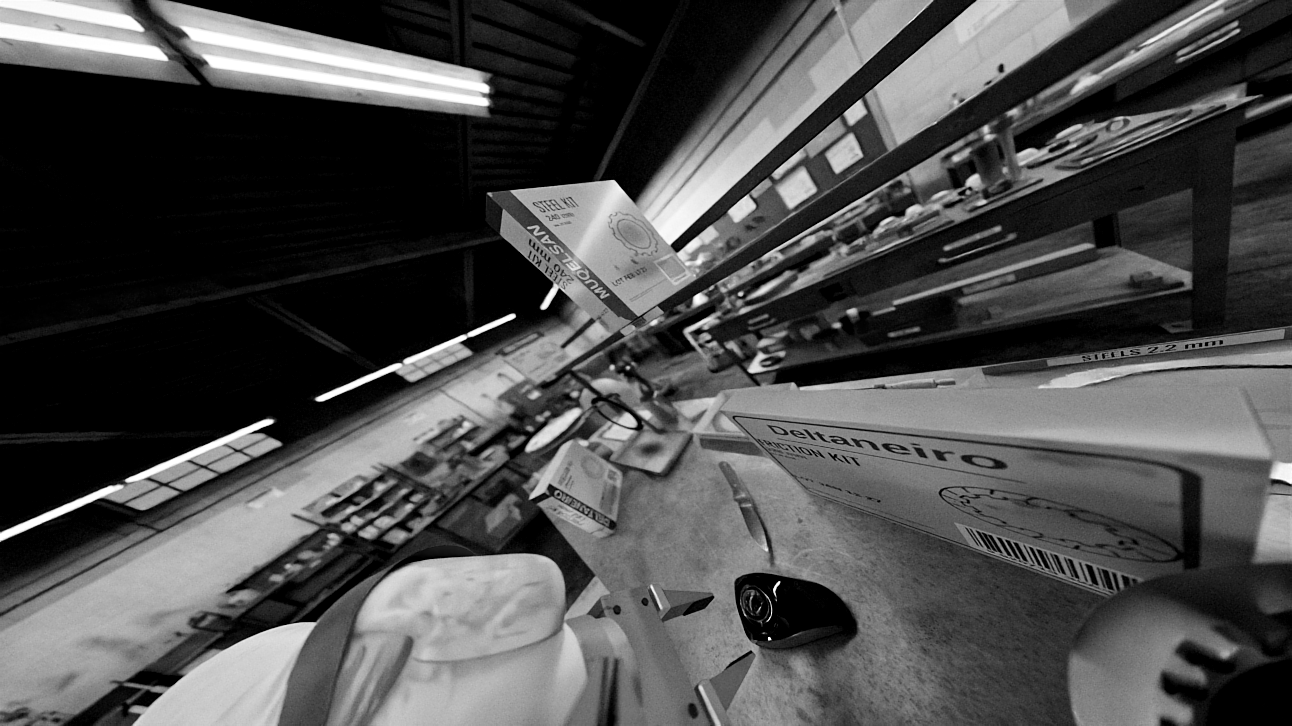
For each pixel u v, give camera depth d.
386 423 4.979
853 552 0.280
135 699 2.824
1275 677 0.087
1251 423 0.087
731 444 0.559
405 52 1.498
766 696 0.228
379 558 4.111
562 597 0.144
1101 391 0.116
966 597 0.212
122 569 3.226
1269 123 1.457
